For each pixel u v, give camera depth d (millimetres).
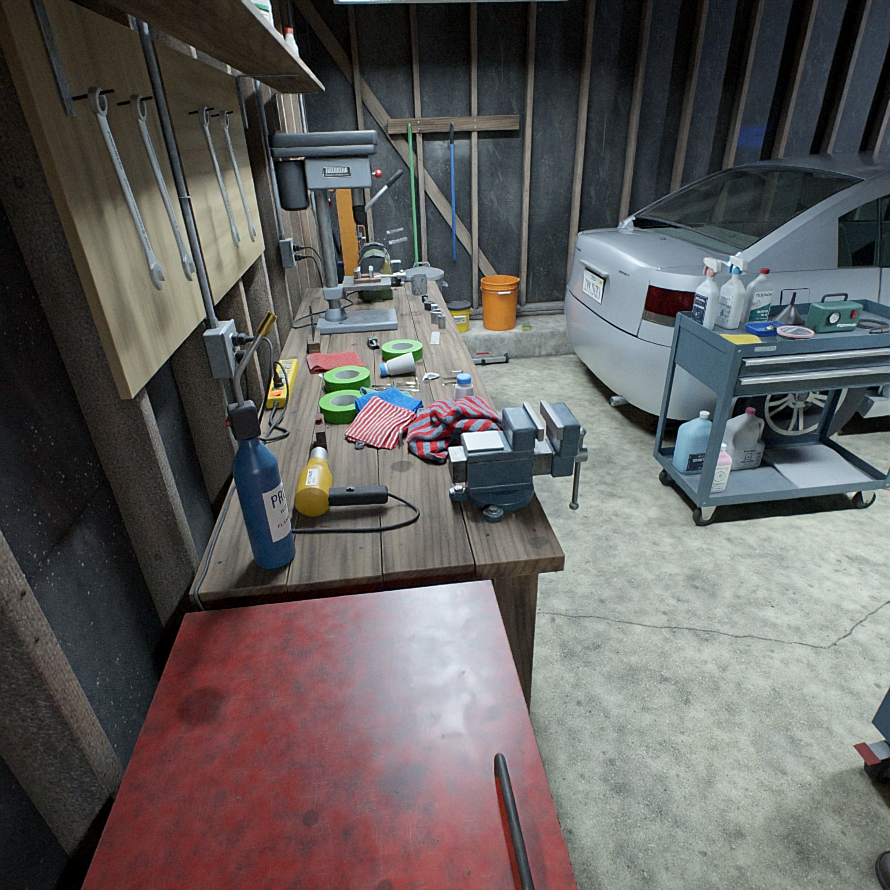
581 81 4072
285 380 1537
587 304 3384
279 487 946
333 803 640
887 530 2444
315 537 1075
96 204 768
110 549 933
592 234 3556
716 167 4500
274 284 2383
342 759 685
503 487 1132
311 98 3948
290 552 1006
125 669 946
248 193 1728
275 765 681
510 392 3861
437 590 933
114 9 967
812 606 2076
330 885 570
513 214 4481
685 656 1899
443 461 1297
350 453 1356
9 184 729
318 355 1920
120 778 734
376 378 1769
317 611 900
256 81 2050
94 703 846
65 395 841
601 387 3886
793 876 1336
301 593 975
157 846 607
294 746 702
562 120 4205
